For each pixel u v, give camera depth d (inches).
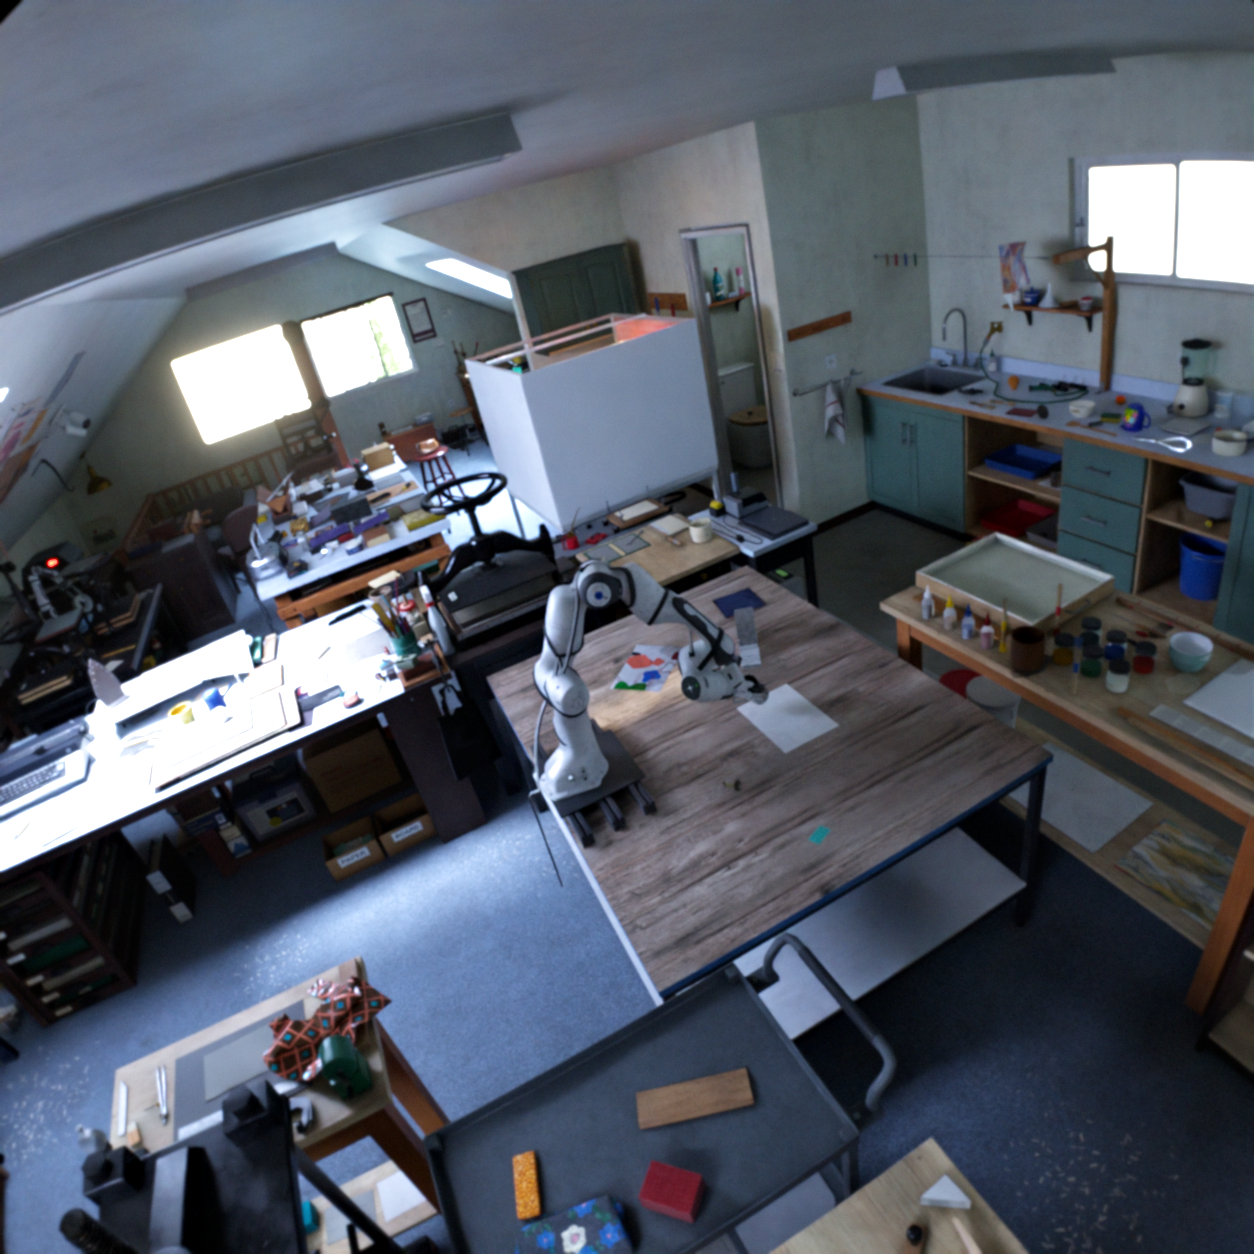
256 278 228.57
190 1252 39.62
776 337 182.15
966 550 111.00
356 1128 61.56
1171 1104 73.28
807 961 60.73
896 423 189.16
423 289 363.04
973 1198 44.31
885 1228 44.17
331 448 291.99
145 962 124.22
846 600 175.72
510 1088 93.62
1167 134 123.30
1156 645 86.46
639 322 190.10
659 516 163.94
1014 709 111.76
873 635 161.37
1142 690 80.74
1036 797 84.88
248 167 53.55
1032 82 142.81
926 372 197.28
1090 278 153.15
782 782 88.00
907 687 97.61
